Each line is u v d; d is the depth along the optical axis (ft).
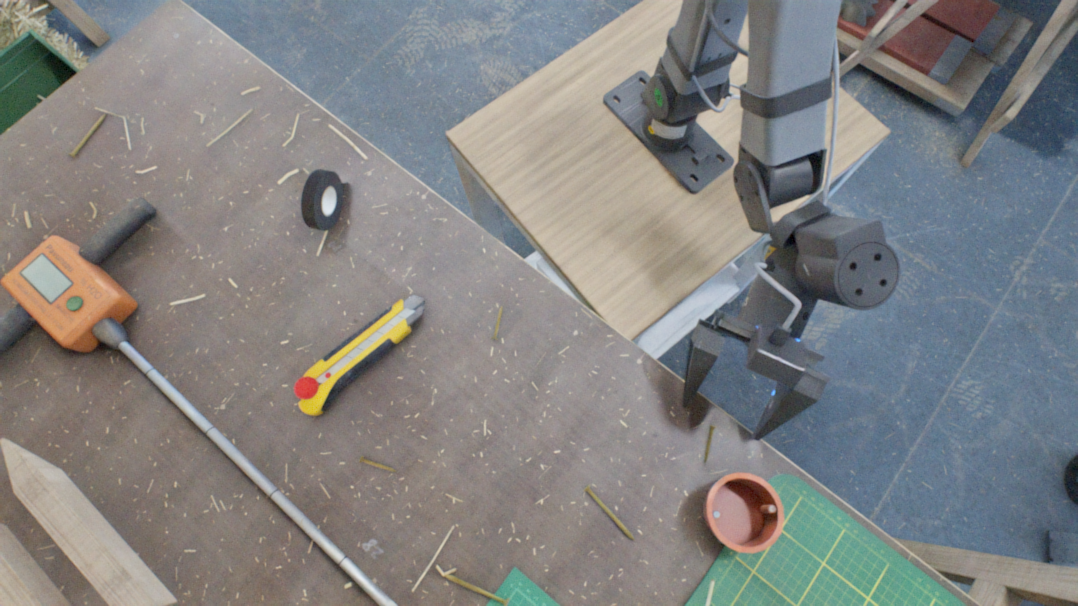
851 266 1.590
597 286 2.405
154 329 2.242
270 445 2.097
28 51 3.716
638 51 2.765
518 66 5.744
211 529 2.013
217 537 2.005
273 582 1.957
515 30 5.881
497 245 2.320
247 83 2.587
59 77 3.948
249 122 2.524
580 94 2.697
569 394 2.130
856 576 1.915
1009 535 4.341
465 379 2.156
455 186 5.348
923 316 4.873
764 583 1.914
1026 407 4.626
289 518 2.019
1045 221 5.114
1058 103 5.480
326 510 2.025
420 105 5.628
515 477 2.045
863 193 5.236
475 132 2.647
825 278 1.604
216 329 2.237
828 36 1.505
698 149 2.557
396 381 2.159
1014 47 5.383
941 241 5.077
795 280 1.807
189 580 1.965
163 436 2.115
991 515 4.386
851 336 4.834
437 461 2.067
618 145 2.609
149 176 2.452
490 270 2.287
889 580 1.909
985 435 4.566
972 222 5.126
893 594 1.896
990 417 4.608
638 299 2.384
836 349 4.803
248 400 2.149
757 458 2.047
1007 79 5.574
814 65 1.548
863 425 4.610
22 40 3.655
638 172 2.565
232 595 1.948
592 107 2.674
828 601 1.894
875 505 4.426
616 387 2.135
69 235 2.374
